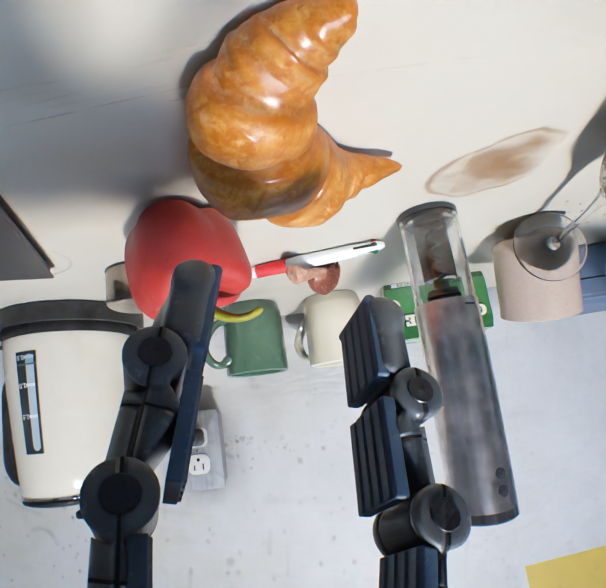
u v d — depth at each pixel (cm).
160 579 60.6
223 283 26.5
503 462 28.4
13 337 44.1
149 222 24.9
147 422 8.7
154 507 7.6
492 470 28.0
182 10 13.9
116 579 6.7
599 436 63.6
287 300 58.4
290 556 61.1
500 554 60.2
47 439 42.2
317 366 59.3
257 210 18.5
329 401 66.2
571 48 17.7
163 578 60.6
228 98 14.5
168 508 63.0
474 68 18.5
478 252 47.8
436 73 18.6
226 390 67.0
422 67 18.2
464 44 17.0
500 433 29.0
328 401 66.2
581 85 20.3
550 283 37.3
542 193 33.4
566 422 64.3
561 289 37.3
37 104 17.0
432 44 16.9
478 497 27.8
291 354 68.0
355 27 13.3
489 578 59.5
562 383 65.7
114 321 47.4
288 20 13.0
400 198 31.5
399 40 16.5
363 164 23.1
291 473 63.9
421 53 17.3
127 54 15.3
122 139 20.3
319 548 61.2
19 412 43.0
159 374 9.3
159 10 13.7
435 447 64.2
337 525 61.9
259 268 41.3
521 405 65.2
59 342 43.8
